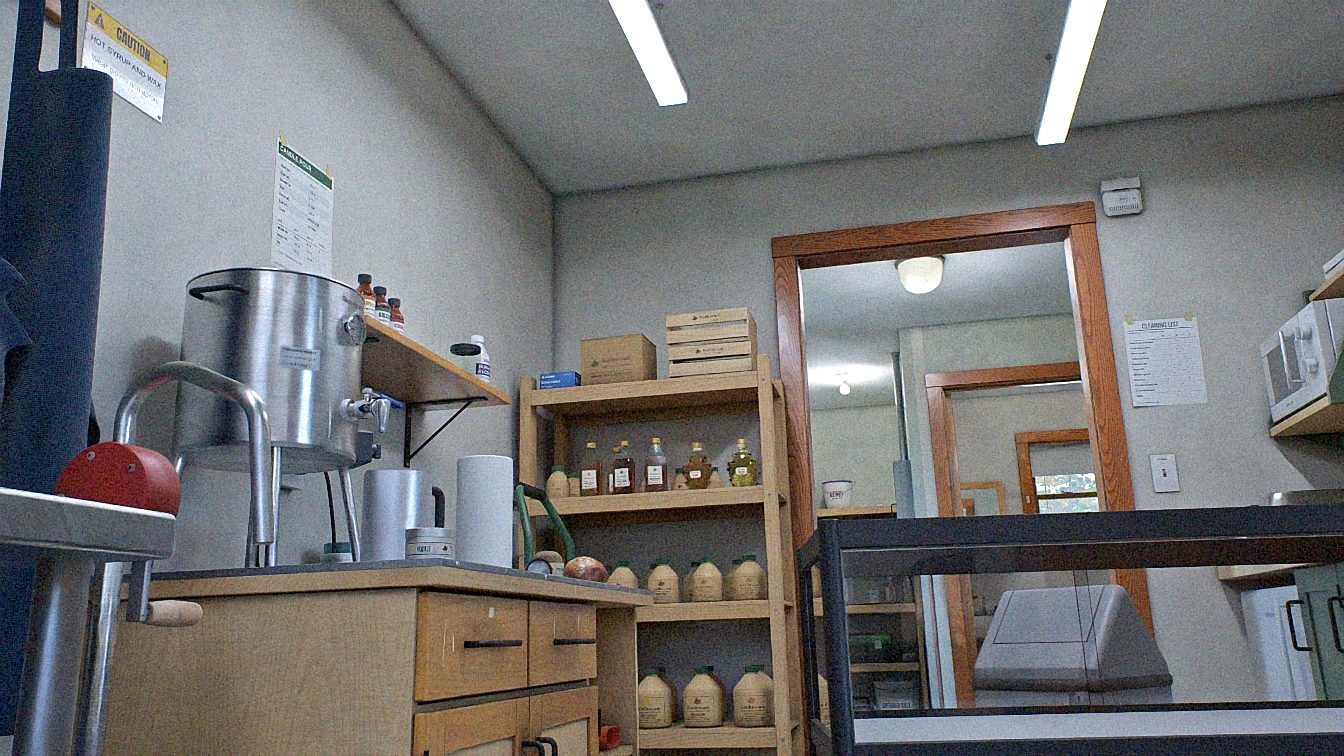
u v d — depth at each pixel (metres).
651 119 3.322
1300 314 2.809
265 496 1.115
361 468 2.331
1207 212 3.316
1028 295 5.191
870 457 7.497
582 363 3.274
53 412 1.273
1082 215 3.385
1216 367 3.199
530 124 3.330
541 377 3.304
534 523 3.190
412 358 2.168
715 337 3.195
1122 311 3.302
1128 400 3.234
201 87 1.893
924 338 5.646
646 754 3.308
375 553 1.536
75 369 1.299
